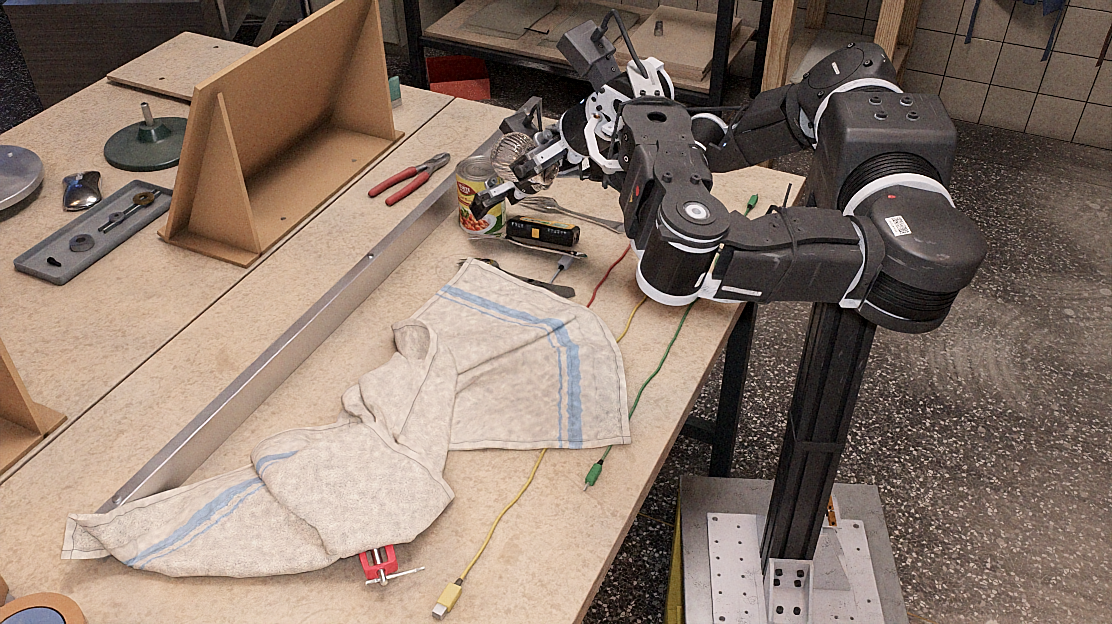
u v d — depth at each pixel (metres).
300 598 1.031
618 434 1.196
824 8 3.265
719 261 0.829
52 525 1.108
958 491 2.148
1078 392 2.382
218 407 1.181
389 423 1.186
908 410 2.340
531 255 1.498
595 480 1.146
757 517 1.482
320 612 1.018
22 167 1.635
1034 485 2.159
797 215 0.822
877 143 0.913
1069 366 2.454
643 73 0.919
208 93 1.312
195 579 1.050
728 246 0.817
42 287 1.447
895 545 2.039
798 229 0.811
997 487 2.156
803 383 1.174
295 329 1.291
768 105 1.139
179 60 1.987
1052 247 2.844
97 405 1.255
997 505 2.117
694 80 3.101
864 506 1.528
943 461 2.215
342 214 1.589
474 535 1.092
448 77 3.718
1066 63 3.154
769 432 2.289
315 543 1.052
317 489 1.068
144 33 2.379
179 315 1.394
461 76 3.723
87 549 1.032
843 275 0.819
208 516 1.082
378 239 1.534
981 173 3.159
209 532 1.069
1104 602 1.929
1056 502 2.122
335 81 1.712
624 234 1.538
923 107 0.944
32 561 1.070
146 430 1.221
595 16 3.483
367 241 1.530
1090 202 3.024
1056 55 3.153
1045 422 2.306
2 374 1.148
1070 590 1.951
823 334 1.091
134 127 1.785
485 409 1.232
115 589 1.041
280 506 1.066
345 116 1.770
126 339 1.355
